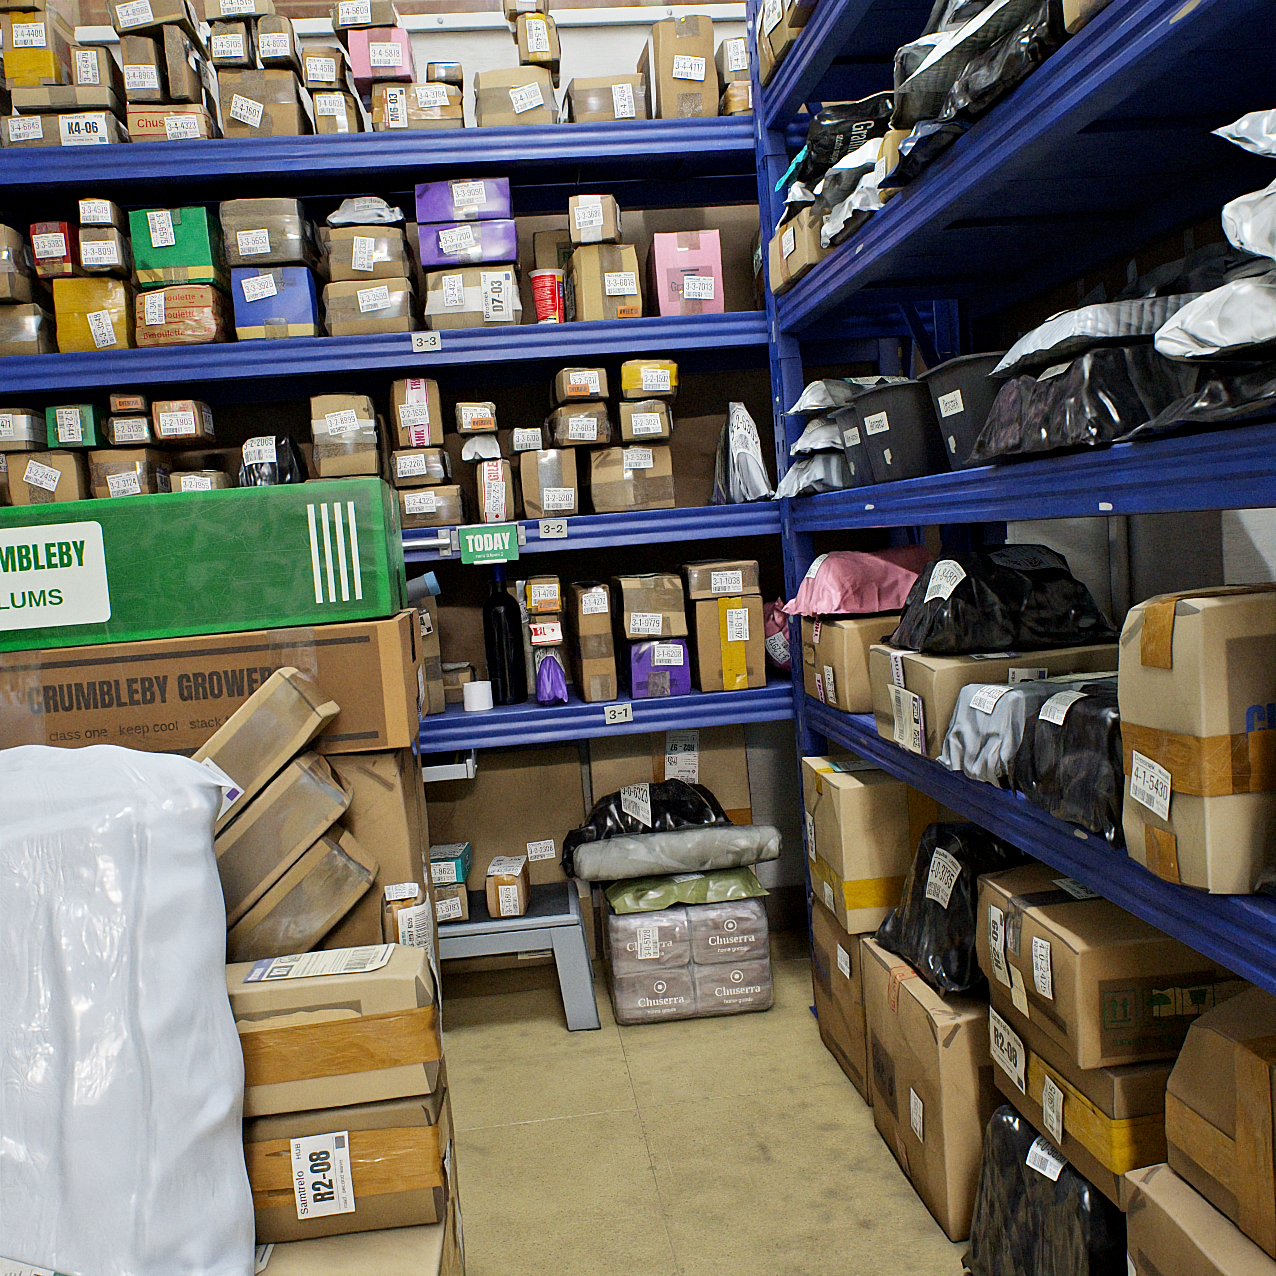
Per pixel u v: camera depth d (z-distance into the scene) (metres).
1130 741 1.034
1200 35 0.930
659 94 2.293
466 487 2.729
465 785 2.717
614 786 2.757
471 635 2.753
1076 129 1.140
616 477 2.319
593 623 2.340
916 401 1.595
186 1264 0.919
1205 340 0.887
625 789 2.672
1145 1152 1.203
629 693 2.404
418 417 2.281
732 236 2.753
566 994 2.372
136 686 1.239
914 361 2.817
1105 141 1.283
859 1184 1.748
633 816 2.634
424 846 1.462
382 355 2.242
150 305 2.197
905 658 1.602
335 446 2.254
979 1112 1.577
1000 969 1.393
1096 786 1.119
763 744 2.846
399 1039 1.093
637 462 2.319
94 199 2.172
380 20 2.189
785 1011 2.390
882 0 1.774
